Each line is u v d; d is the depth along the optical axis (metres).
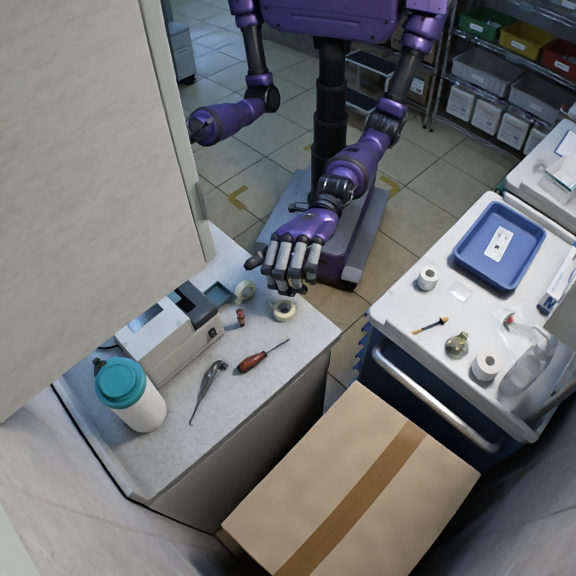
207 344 1.061
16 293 0.369
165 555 0.706
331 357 2.038
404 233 2.450
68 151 0.328
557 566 0.392
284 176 2.771
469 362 0.948
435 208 2.554
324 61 1.572
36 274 0.375
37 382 0.454
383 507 0.790
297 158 2.871
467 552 0.761
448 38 2.395
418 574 0.954
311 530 0.775
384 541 0.751
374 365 1.205
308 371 1.086
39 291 0.388
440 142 2.930
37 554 0.306
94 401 1.008
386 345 1.044
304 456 0.860
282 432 1.273
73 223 0.374
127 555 0.523
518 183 1.280
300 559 0.742
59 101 0.295
